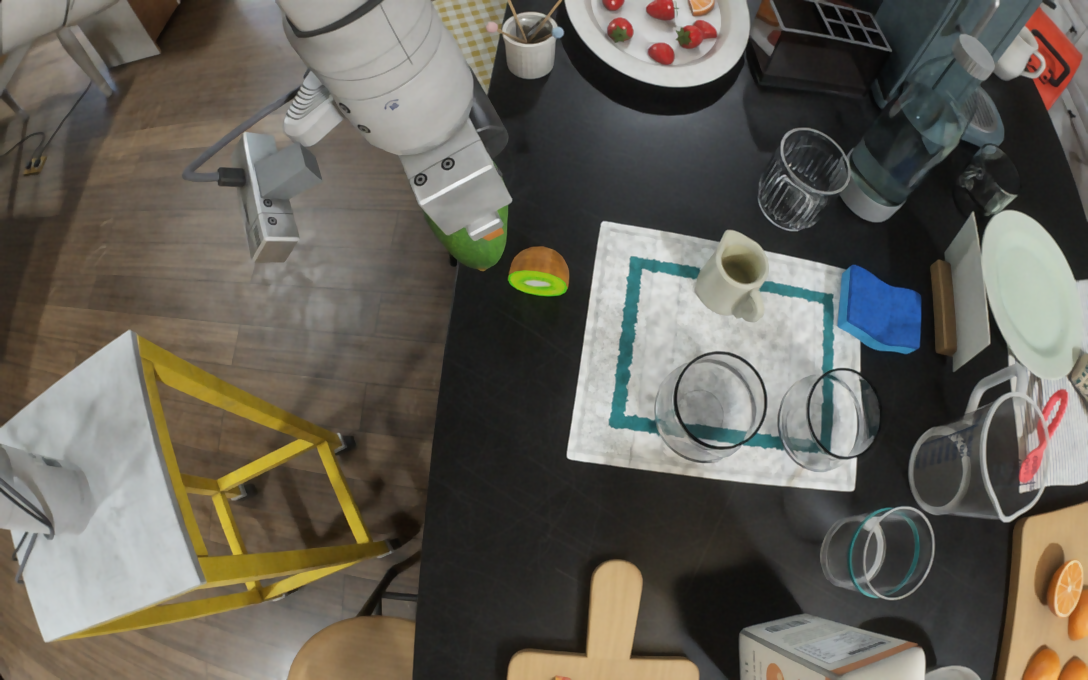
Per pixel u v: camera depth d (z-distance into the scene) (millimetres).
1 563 1228
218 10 1941
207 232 1604
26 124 1825
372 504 1382
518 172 603
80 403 527
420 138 305
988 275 559
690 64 635
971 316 493
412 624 714
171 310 1527
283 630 1272
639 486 511
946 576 476
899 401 534
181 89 1799
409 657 695
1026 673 404
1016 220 586
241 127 327
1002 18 412
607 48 631
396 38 233
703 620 474
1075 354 528
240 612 1279
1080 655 400
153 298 1538
